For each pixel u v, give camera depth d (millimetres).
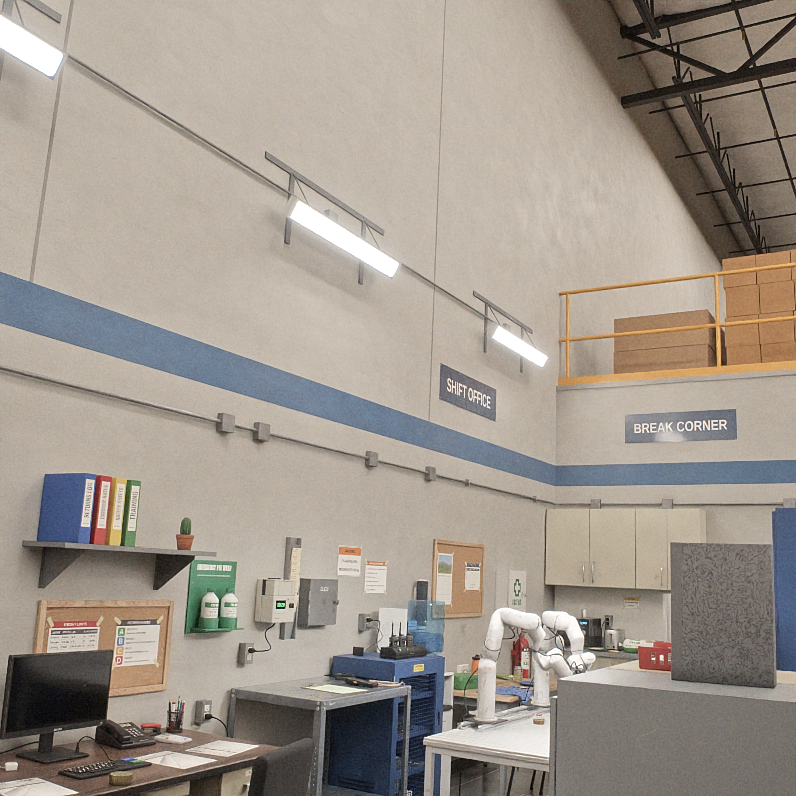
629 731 2082
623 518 8469
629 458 8843
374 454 6077
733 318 9017
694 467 8494
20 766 3322
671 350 9291
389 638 5527
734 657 2210
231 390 4905
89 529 3665
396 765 5256
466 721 4569
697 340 9165
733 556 2260
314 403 5579
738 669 2200
